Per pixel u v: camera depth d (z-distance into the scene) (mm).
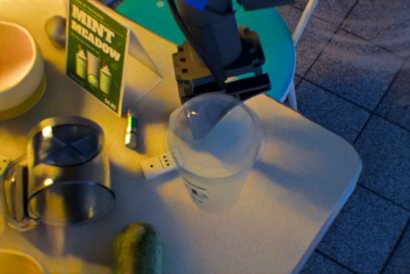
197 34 714
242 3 685
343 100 1774
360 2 1947
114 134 843
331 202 793
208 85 751
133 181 809
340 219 1600
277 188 803
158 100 869
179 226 779
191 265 755
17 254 700
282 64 1267
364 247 1564
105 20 777
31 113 860
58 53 909
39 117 857
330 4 1944
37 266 692
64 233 775
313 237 771
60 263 757
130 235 715
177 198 797
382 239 1574
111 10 954
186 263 756
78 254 762
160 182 808
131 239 712
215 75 723
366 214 1606
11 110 860
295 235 772
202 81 740
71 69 872
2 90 807
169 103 866
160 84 882
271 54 1273
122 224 781
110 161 823
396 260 1547
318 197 797
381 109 1758
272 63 1263
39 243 769
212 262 756
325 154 826
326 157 824
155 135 842
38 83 846
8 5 953
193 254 761
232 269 752
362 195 1632
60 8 950
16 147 834
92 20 793
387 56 1847
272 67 1258
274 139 838
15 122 853
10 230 778
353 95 1781
